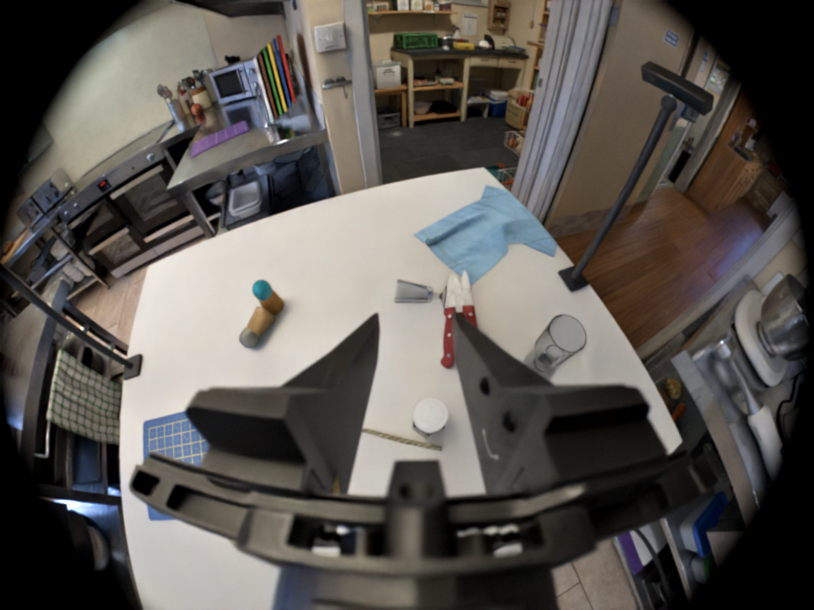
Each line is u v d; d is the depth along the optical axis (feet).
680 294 5.016
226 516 0.172
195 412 0.166
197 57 4.041
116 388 2.552
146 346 1.777
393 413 1.523
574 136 3.774
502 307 1.872
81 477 1.780
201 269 2.194
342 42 2.001
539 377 0.244
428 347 1.735
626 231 6.172
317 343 1.772
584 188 4.743
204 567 0.980
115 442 2.187
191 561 0.985
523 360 1.659
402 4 5.918
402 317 1.856
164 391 1.578
